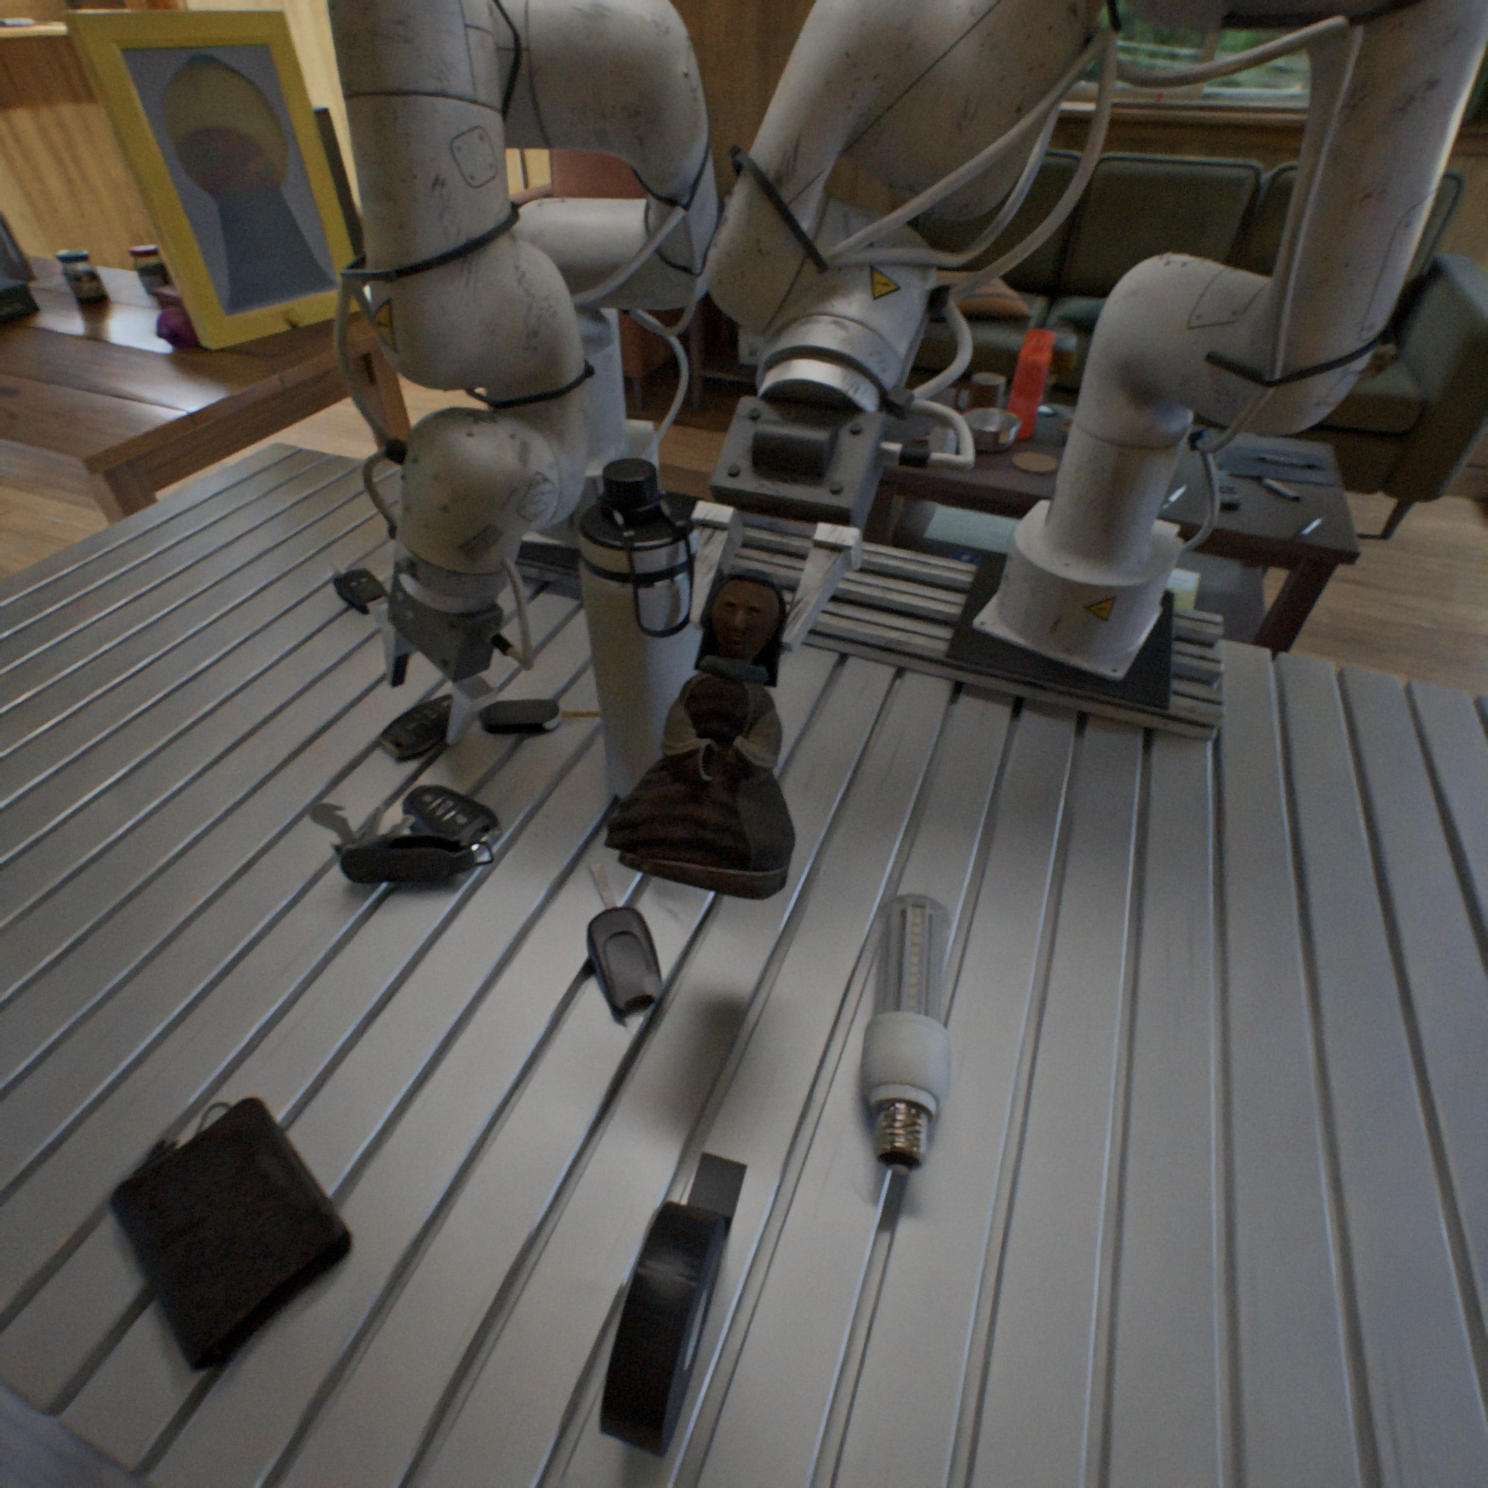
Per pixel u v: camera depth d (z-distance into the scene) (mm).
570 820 606
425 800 600
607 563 477
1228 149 2698
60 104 3588
